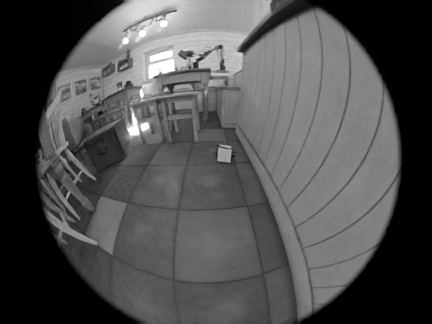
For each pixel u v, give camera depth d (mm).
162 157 753
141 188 501
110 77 1223
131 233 282
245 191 529
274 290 119
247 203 470
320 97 158
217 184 567
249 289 149
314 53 98
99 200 348
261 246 296
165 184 547
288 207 324
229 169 667
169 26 717
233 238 335
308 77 170
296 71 206
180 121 1508
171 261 235
